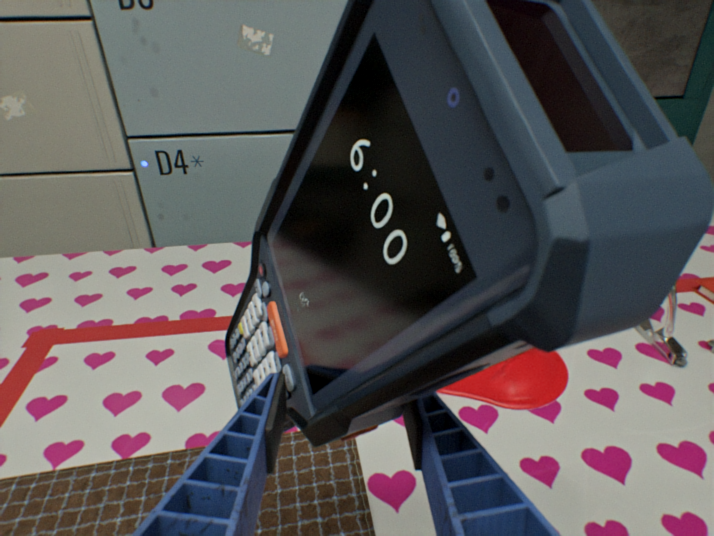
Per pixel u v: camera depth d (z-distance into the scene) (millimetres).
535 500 437
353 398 117
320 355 140
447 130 80
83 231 1117
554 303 63
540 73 77
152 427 515
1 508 437
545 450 482
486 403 534
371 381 109
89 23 909
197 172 1067
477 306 78
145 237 1137
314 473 459
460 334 79
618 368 577
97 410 536
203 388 561
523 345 83
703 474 458
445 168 81
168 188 1080
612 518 423
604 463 469
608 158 73
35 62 935
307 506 432
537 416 518
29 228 1104
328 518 422
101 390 562
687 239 69
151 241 1147
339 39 102
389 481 456
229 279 757
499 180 71
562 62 81
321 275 132
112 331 653
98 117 994
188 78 969
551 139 63
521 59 76
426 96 83
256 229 171
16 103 969
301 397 158
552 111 73
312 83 991
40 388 567
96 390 562
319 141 123
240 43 944
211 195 1096
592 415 518
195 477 113
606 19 973
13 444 501
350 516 423
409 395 110
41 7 891
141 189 1077
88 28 913
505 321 70
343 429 131
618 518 423
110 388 564
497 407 529
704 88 1058
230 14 918
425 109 84
